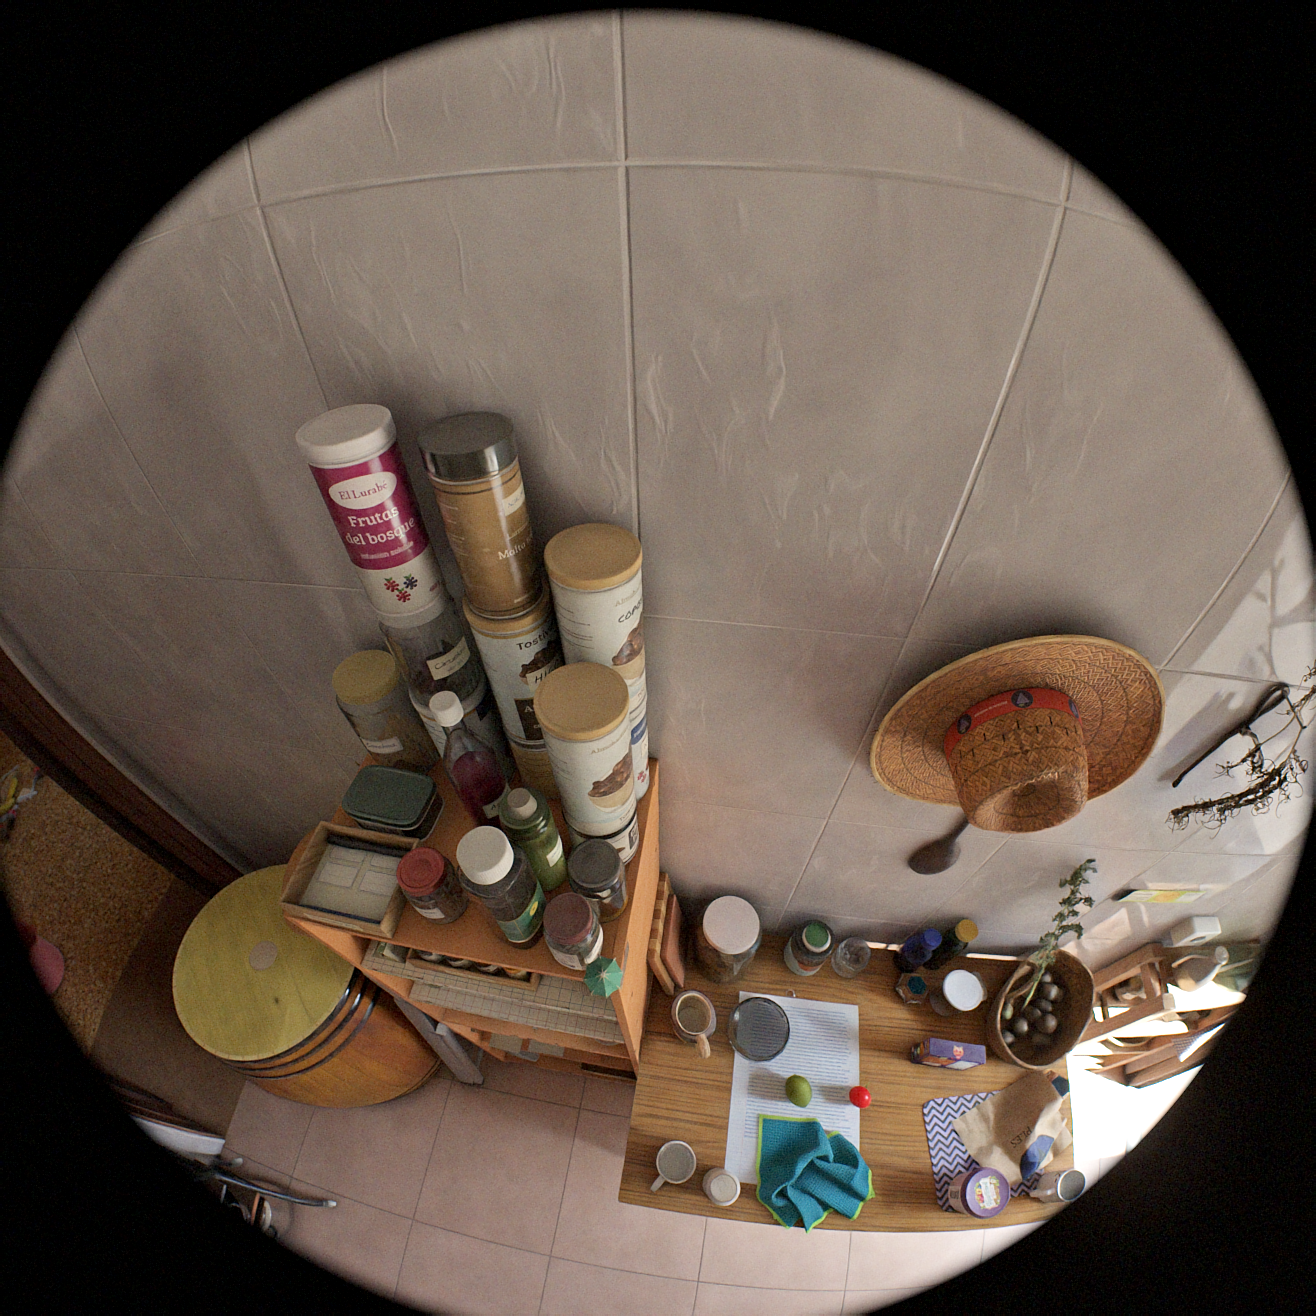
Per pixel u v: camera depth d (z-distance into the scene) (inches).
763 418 20.97
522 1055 71.79
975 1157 44.87
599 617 24.07
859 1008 54.82
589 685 24.90
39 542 32.34
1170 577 22.48
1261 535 19.94
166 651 39.16
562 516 25.61
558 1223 64.08
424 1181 66.91
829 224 15.99
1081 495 20.78
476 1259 60.83
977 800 27.61
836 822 41.53
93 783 58.75
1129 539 21.66
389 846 33.83
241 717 44.40
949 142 13.63
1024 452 20.06
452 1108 73.05
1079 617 24.96
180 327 20.90
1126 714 27.39
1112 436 18.88
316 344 21.08
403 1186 66.35
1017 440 19.79
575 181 16.11
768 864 48.34
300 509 27.51
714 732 35.75
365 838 34.21
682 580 27.23
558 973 29.71
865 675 30.00
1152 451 18.89
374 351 21.07
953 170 14.19
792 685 31.45
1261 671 24.94
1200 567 21.79
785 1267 59.89
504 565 23.43
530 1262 60.88
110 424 24.88
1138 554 22.05
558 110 14.64
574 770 25.41
